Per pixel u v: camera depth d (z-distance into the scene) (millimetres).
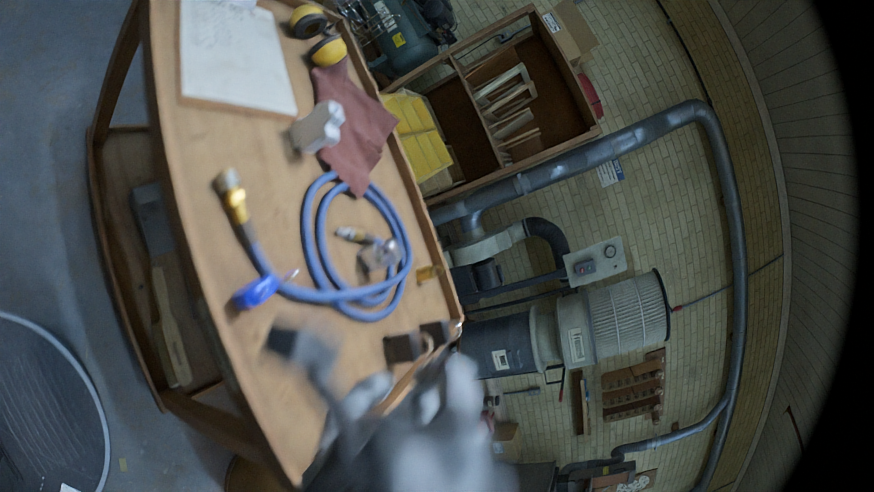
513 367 1815
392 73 2483
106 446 468
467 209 1884
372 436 103
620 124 1639
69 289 708
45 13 744
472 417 114
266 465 340
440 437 100
